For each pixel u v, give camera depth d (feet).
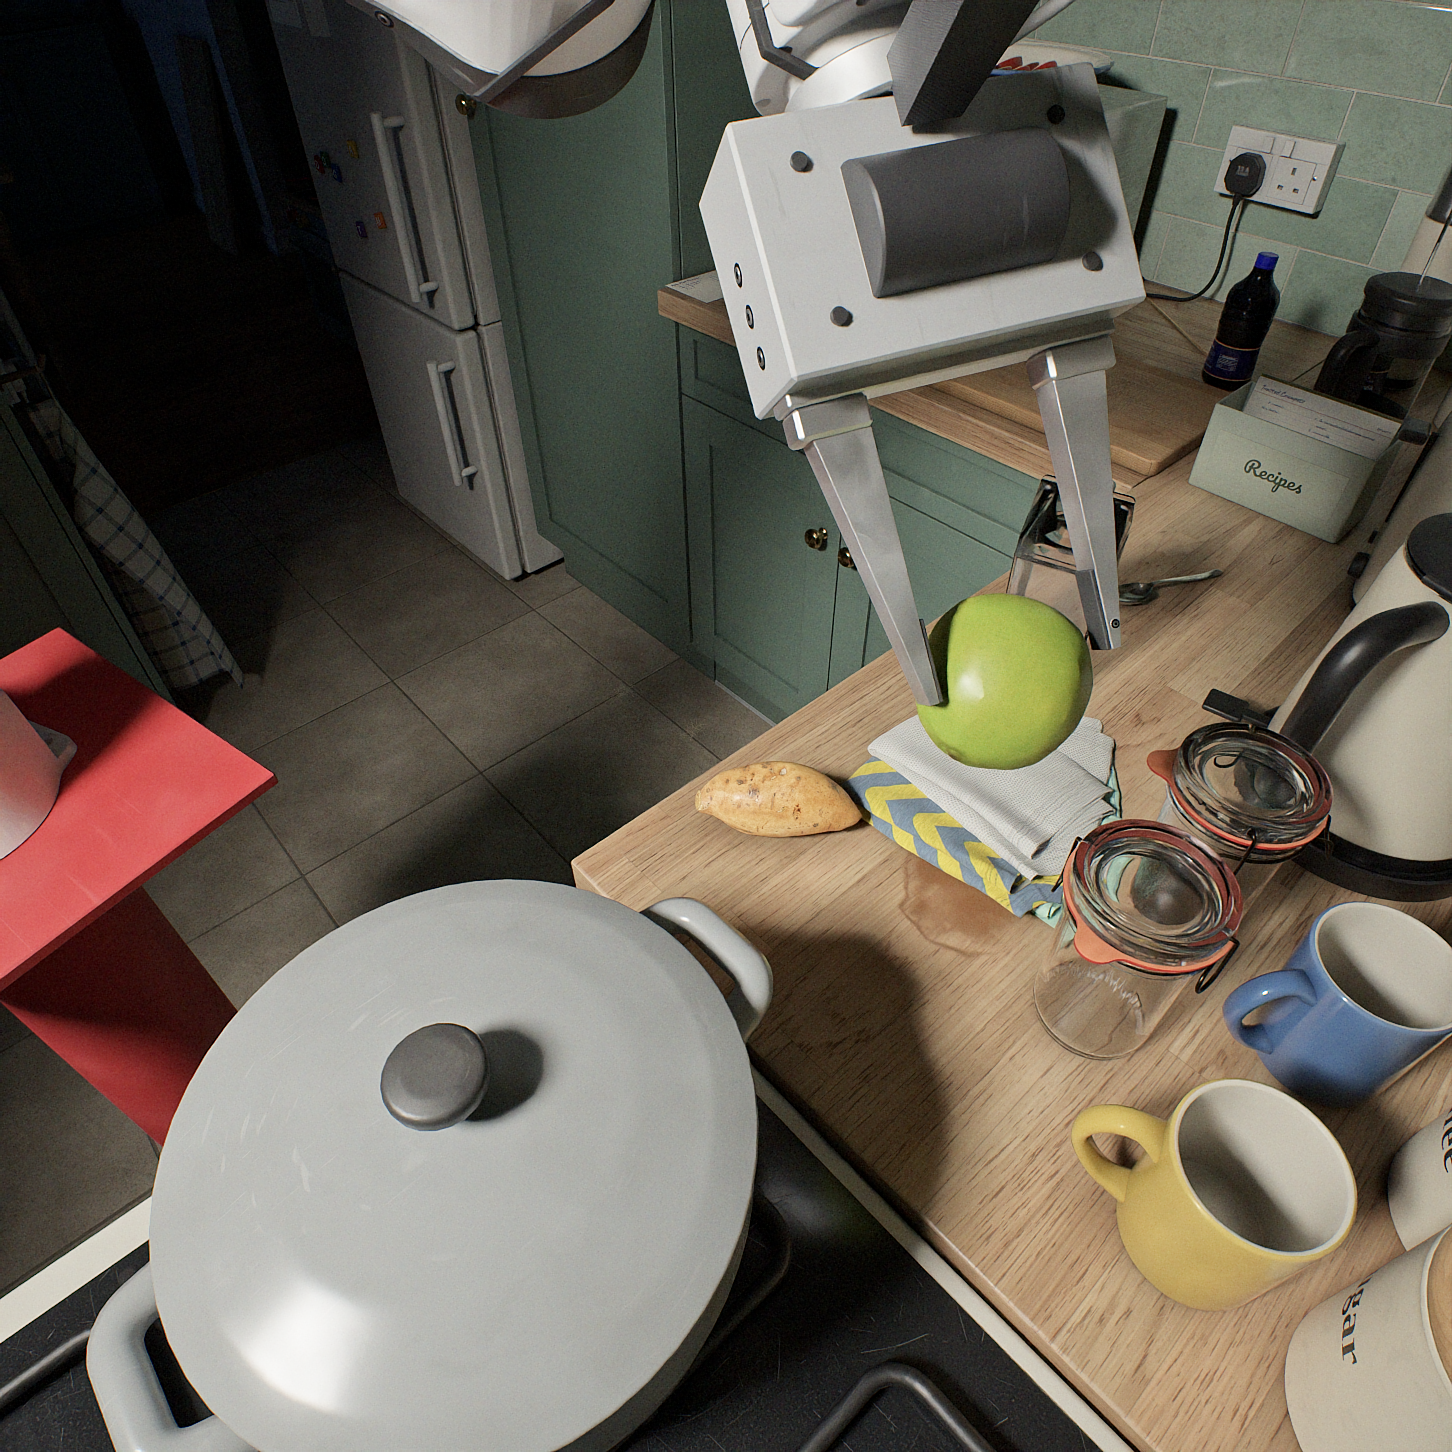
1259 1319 1.455
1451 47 3.491
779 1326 1.491
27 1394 1.414
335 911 5.598
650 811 2.251
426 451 7.768
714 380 5.050
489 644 7.416
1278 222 4.260
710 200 1.080
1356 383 3.266
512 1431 0.973
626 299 5.288
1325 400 3.083
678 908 1.527
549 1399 0.990
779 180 0.967
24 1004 2.463
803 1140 1.713
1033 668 1.107
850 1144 1.677
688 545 6.055
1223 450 3.177
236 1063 1.262
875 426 4.330
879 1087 1.751
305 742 6.645
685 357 5.100
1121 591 2.836
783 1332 1.484
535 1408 0.985
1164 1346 1.433
